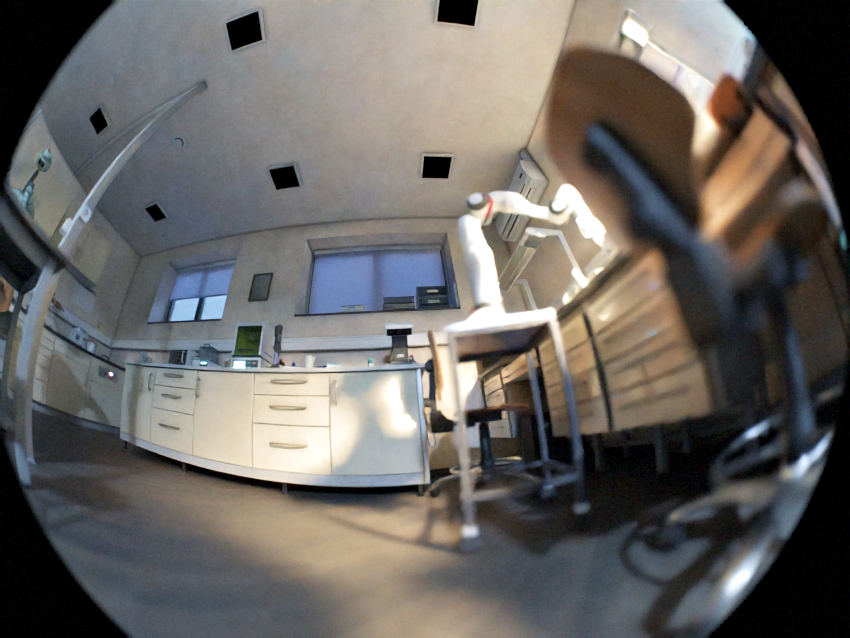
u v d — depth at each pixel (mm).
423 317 2504
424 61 1414
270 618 204
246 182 2195
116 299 2123
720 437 521
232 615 167
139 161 1409
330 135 1947
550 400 1145
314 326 2395
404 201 2797
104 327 1860
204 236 2717
